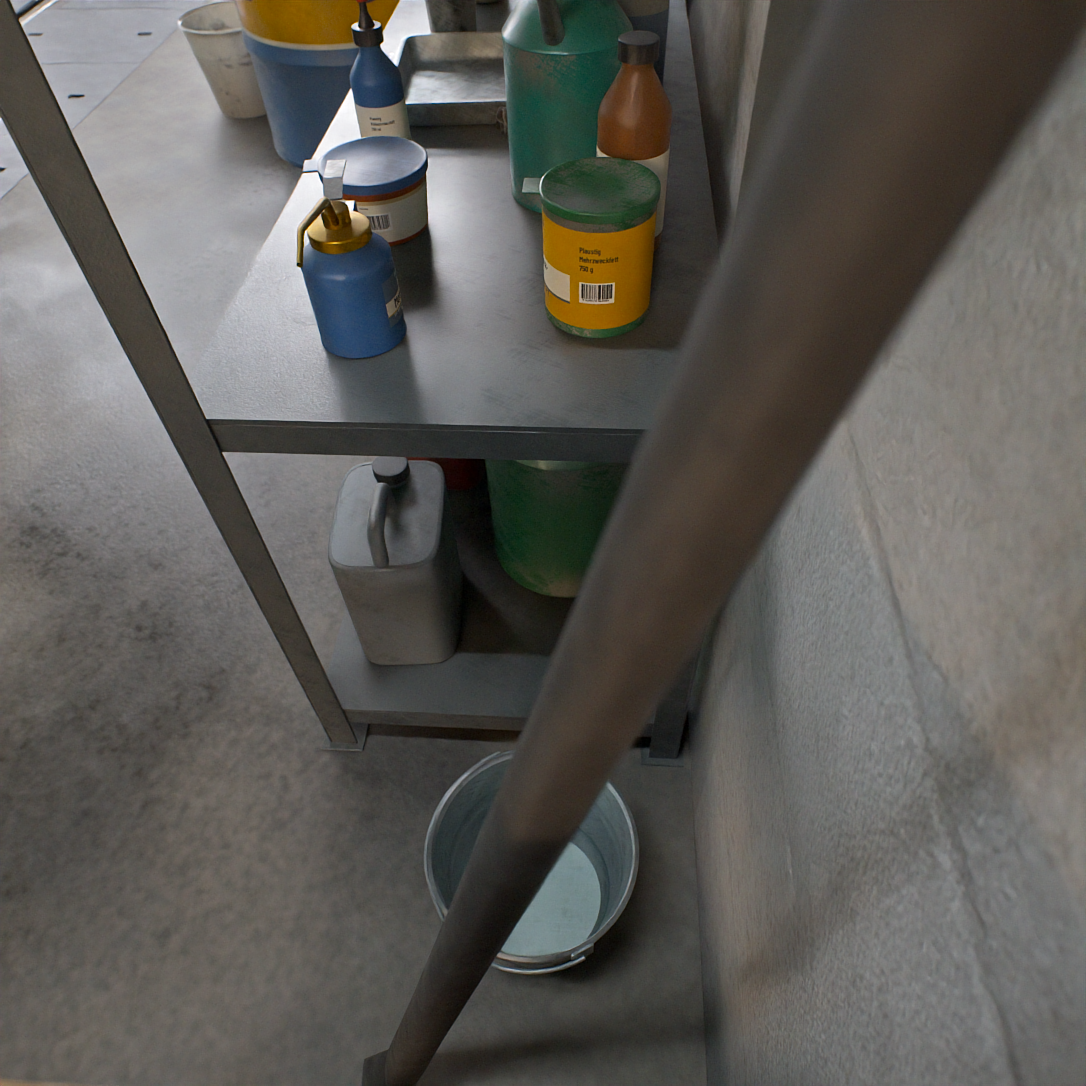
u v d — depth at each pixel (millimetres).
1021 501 266
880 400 405
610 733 190
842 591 457
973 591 298
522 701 1081
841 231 91
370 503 1024
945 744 317
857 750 422
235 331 763
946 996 309
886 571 388
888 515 388
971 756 295
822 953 472
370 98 888
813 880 496
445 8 1217
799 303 98
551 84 785
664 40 977
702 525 130
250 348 745
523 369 714
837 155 86
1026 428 265
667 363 715
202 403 695
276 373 720
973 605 298
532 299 785
